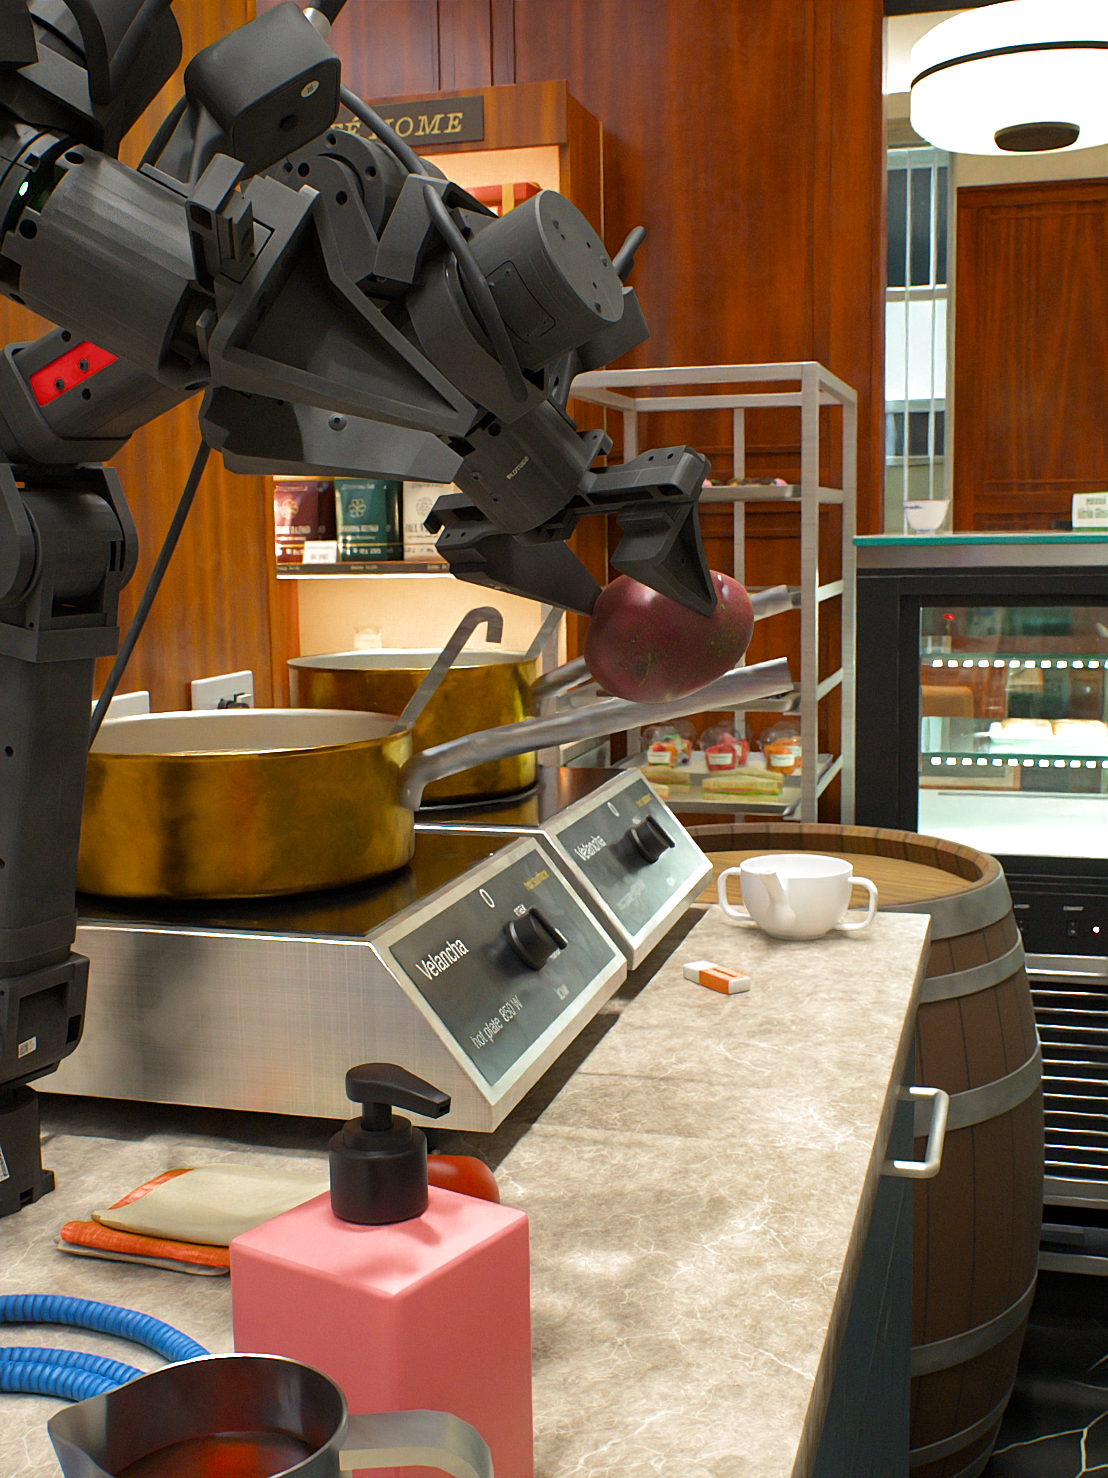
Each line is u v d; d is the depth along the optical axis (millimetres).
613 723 1054
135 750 1220
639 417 3530
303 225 497
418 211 676
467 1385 562
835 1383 910
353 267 690
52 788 855
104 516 845
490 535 808
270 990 964
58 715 846
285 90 540
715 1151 973
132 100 554
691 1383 710
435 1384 547
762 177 3394
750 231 3415
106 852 1031
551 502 745
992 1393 2206
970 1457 2222
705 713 3574
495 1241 571
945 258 21191
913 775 2683
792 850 2604
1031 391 6991
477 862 1154
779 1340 746
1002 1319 2167
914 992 1330
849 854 2565
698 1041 1181
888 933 1480
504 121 3219
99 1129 1025
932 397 7204
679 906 1436
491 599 3633
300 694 1412
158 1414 426
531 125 3206
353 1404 543
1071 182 6817
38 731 836
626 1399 698
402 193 682
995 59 2637
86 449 819
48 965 884
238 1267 567
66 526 819
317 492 3524
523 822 1306
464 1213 579
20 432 801
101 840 1032
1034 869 2649
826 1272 813
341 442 571
